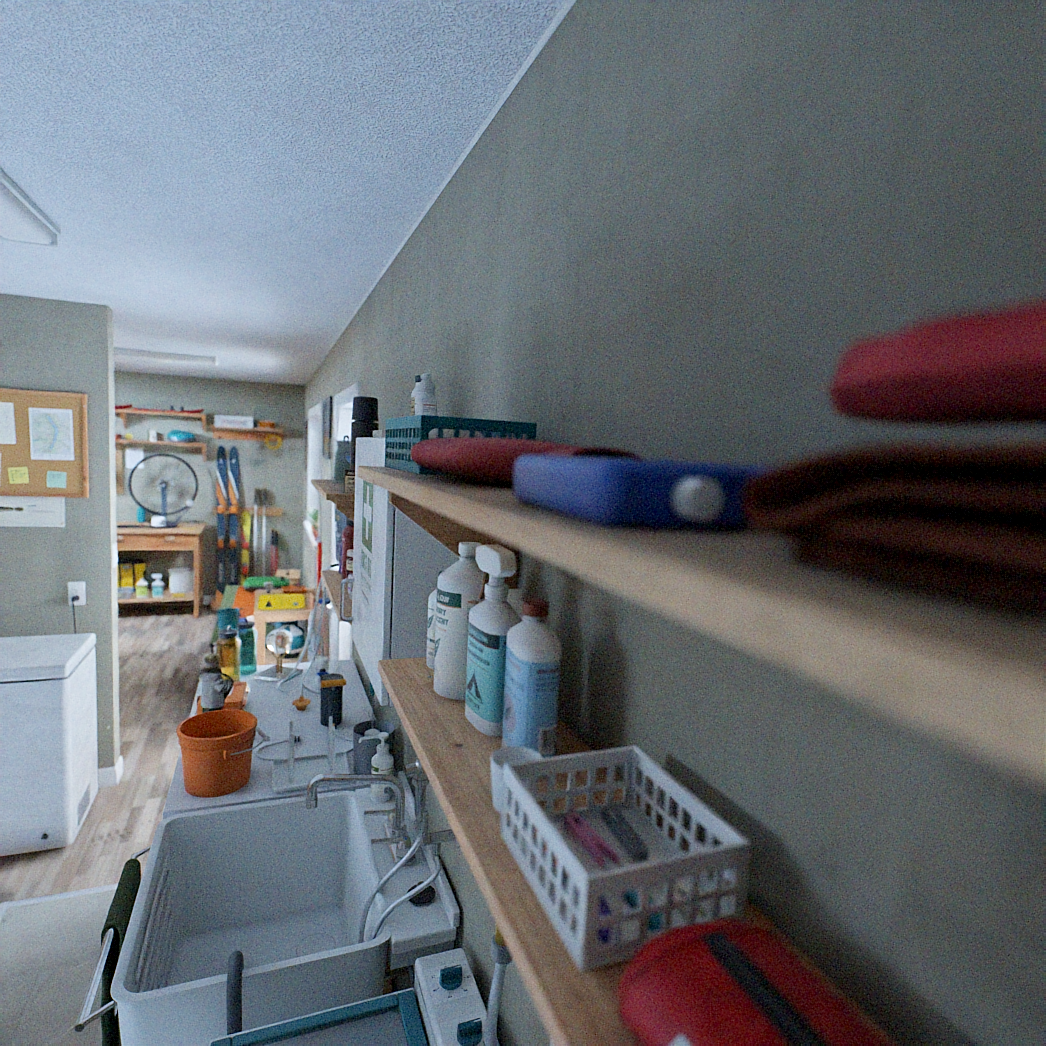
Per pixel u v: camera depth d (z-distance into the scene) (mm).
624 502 317
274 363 5296
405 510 957
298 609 3993
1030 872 342
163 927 1438
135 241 2087
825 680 166
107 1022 1381
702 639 600
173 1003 1131
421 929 1295
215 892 1673
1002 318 202
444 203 1505
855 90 449
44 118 1285
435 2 891
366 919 1468
